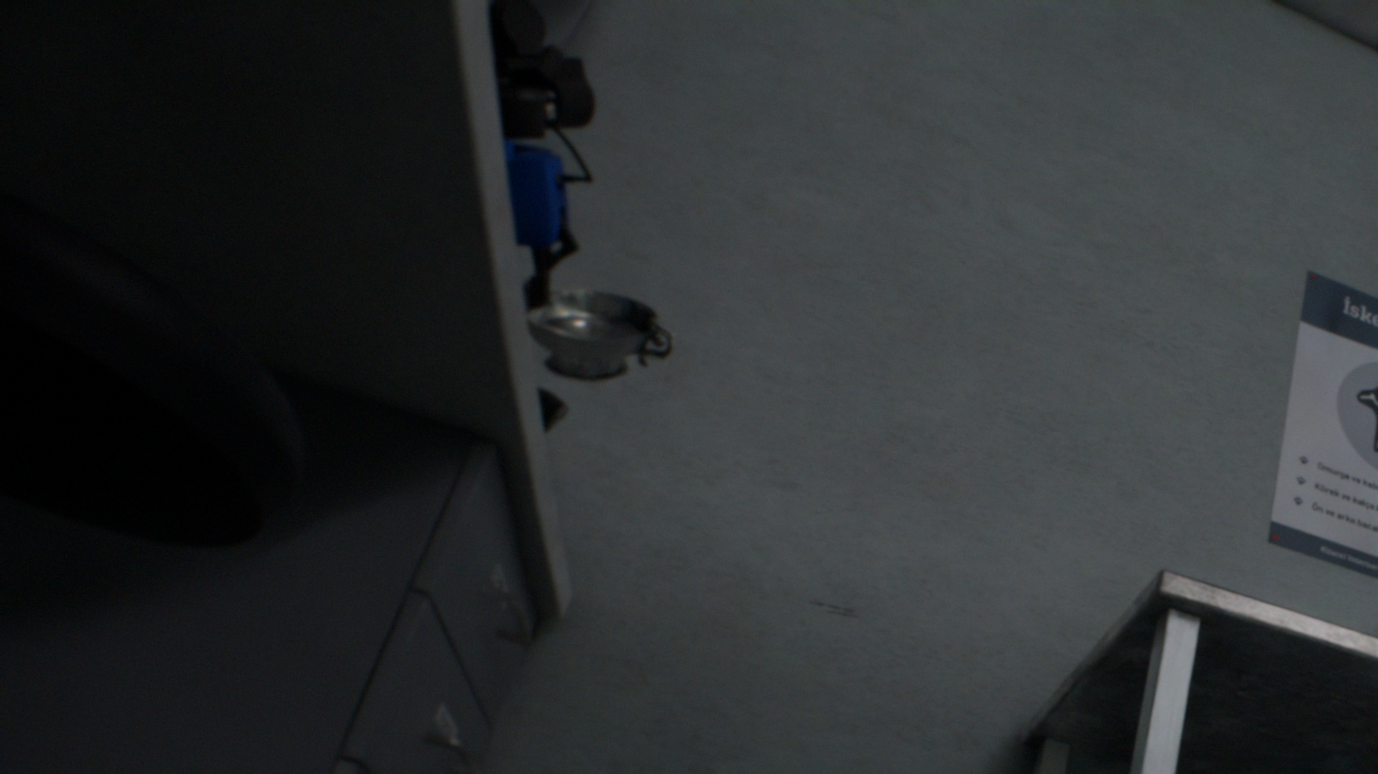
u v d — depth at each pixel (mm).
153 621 934
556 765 1477
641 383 1690
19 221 501
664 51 1886
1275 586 2007
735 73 1927
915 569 1768
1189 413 2056
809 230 1885
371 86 715
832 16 2046
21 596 894
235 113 743
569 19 1781
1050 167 2120
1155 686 1246
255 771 934
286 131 756
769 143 1908
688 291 1766
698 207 1819
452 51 685
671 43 1897
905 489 1804
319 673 980
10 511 909
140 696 912
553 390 1633
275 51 691
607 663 1546
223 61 700
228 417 601
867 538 1754
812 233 1885
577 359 1312
